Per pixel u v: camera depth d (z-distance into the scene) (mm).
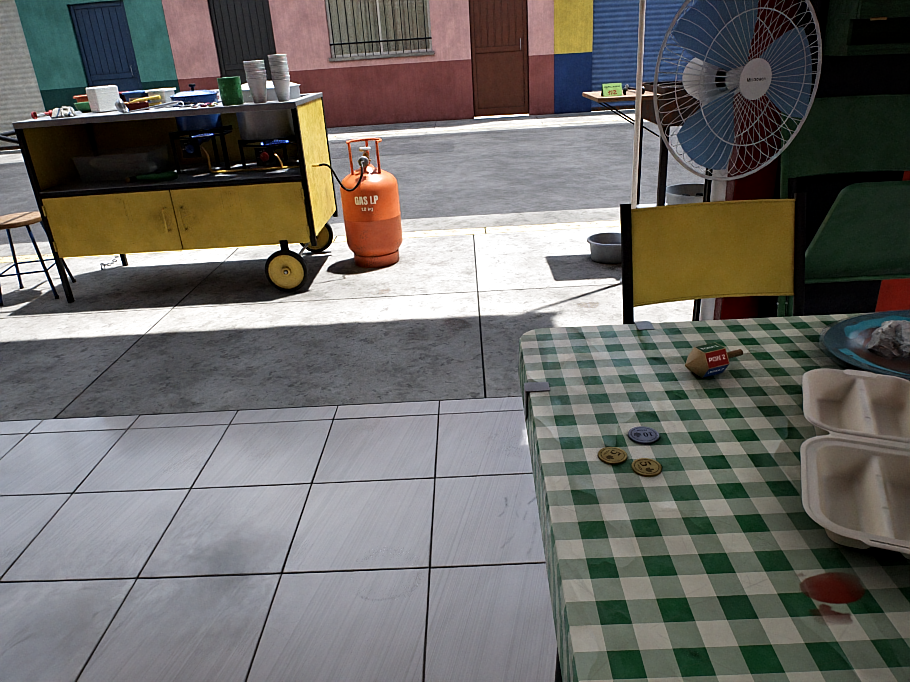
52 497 1822
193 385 2414
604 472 562
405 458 1904
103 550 1609
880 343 708
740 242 1145
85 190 3136
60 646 1342
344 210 3516
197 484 1844
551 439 614
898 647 385
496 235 4056
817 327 805
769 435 597
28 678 1272
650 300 1150
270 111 3177
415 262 3642
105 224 3199
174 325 2982
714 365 694
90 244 3243
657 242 1135
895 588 426
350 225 3514
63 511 1761
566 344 803
